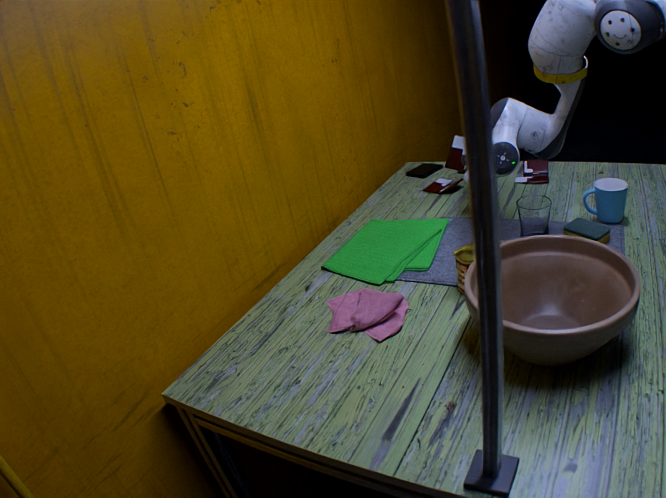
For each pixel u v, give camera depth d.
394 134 1.758
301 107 1.240
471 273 0.764
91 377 0.746
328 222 1.389
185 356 0.937
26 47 0.604
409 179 1.589
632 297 0.608
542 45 0.782
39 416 0.656
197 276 0.959
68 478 0.694
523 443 0.590
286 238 1.217
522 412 0.638
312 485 1.387
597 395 0.625
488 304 0.438
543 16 0.756
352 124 1.480
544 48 0.782
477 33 0.330
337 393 0.761
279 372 0.838
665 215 1.024
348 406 0.730
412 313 0.917
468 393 0.699
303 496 1.345
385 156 1.699
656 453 0.505
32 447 0.640
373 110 1.601
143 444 0.842
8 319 0.615
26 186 0.634
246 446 1.112
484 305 0.435
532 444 0.584
